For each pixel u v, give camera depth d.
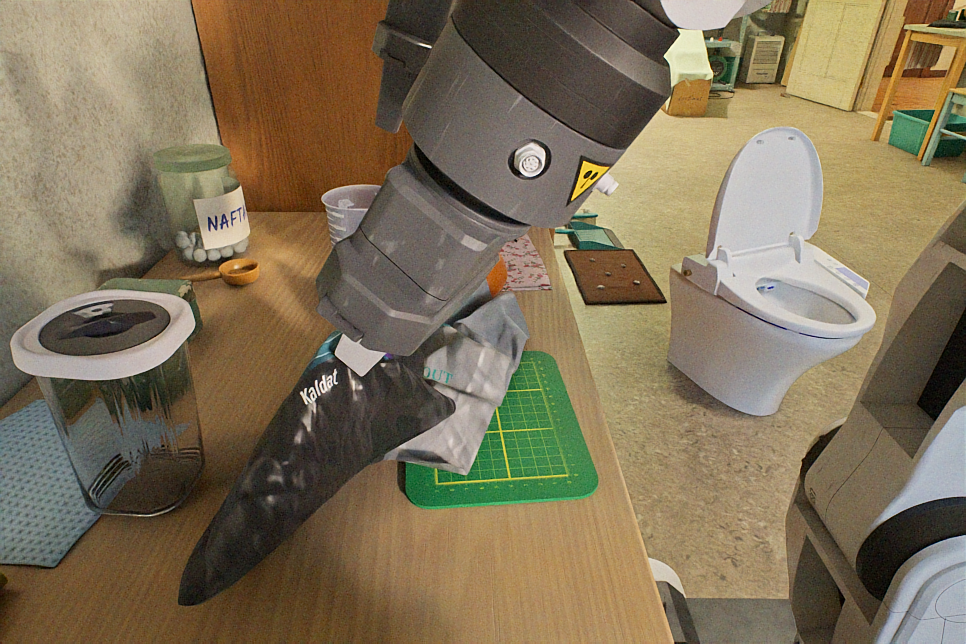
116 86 0.664
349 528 0.388
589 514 0.400
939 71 6.924
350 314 0.259
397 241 0.257
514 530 0.388
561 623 0.334
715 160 4.089
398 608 0.341
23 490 0.415
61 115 0.577
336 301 0.259
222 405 0.495
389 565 0.365
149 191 0.727
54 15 0.571
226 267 0.687
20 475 0.427
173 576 0.358
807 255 1.731
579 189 0.245
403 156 0.941
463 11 0.224
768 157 1.606
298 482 0.324
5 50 0.512
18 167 0.523
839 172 3.853
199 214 0.683
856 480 0.616
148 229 0.724
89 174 0.616
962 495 0.563
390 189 0.249
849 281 1.680
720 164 4.007
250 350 0.565
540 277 0.698
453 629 0.330
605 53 0.205
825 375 1.948
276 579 0.356
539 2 0.203
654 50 0.222
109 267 0.647
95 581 0.356
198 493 0.413
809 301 1.703
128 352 0.333
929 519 0.559
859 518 0.603
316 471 0.333
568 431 0.466
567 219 0.264
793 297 1.730
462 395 0.429
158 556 0.370
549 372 0.534
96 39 0.632
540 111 0.216
